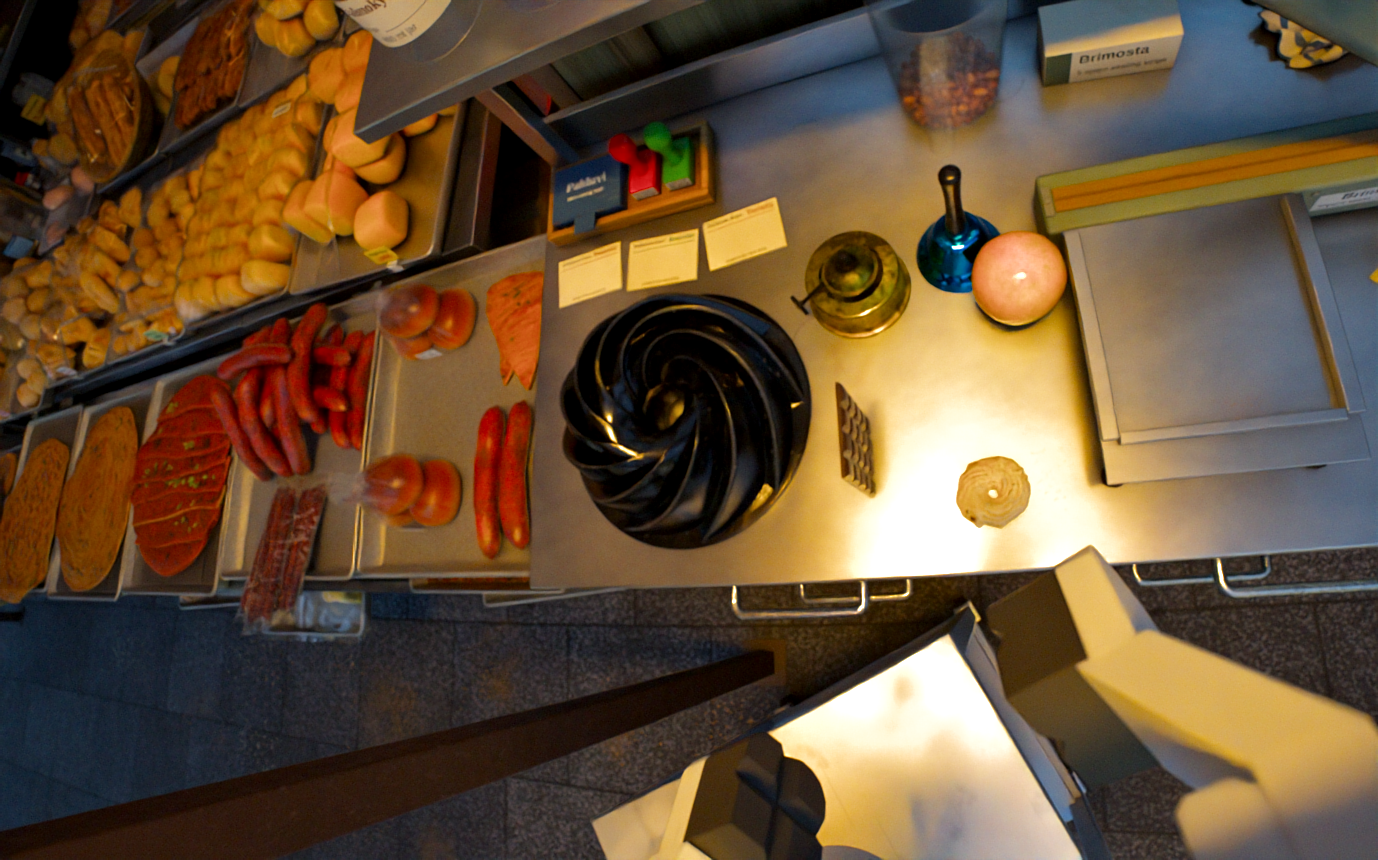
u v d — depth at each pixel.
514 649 1.677
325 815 0.434
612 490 0.585
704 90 0.701
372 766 0.477
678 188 0.700
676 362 0.587
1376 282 0.433
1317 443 0.385
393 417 1.107
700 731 1.431
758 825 0.082
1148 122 0.526
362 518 1.037
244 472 1.243
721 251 0.671
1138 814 1.067
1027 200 0.557
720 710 1.424
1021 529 0.503
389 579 1.403
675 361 0.583
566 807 1.519
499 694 1.666
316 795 0.430
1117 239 0.464
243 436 1.107
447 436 1.044
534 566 0.681
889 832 0.559
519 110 0.677
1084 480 0.492
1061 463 0.501
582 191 0.732
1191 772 0.053
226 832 0.370
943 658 0.576
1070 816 0.950
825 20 0.615
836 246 0.578
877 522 0.551
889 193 0.612
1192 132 0.509
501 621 1.713
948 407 0.548
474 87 0.481
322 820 0.431
